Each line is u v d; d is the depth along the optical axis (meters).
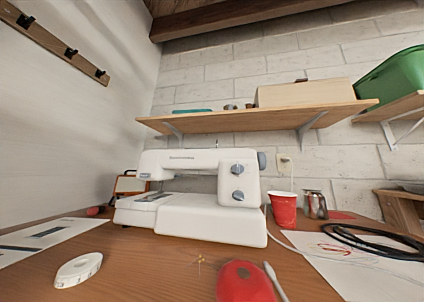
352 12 0.722
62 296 0.139
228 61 0.803
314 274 0.175
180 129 0.629
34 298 0.136
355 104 0.368
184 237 0.250
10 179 0.306
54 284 0.151
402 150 0.497
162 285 0.154
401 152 0.496
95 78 0.485
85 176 0.459
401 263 0.198
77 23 0.445
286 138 0.598
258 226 0.227
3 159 0.298
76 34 0.441
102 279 0.161
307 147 0.570
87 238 0.254
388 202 0.436
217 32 0.900
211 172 0.626
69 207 0.413
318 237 0.271
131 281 0.159
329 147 0.552
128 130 0.646
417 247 0.232
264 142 0.614
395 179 0.480
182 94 0.803
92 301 0.135
